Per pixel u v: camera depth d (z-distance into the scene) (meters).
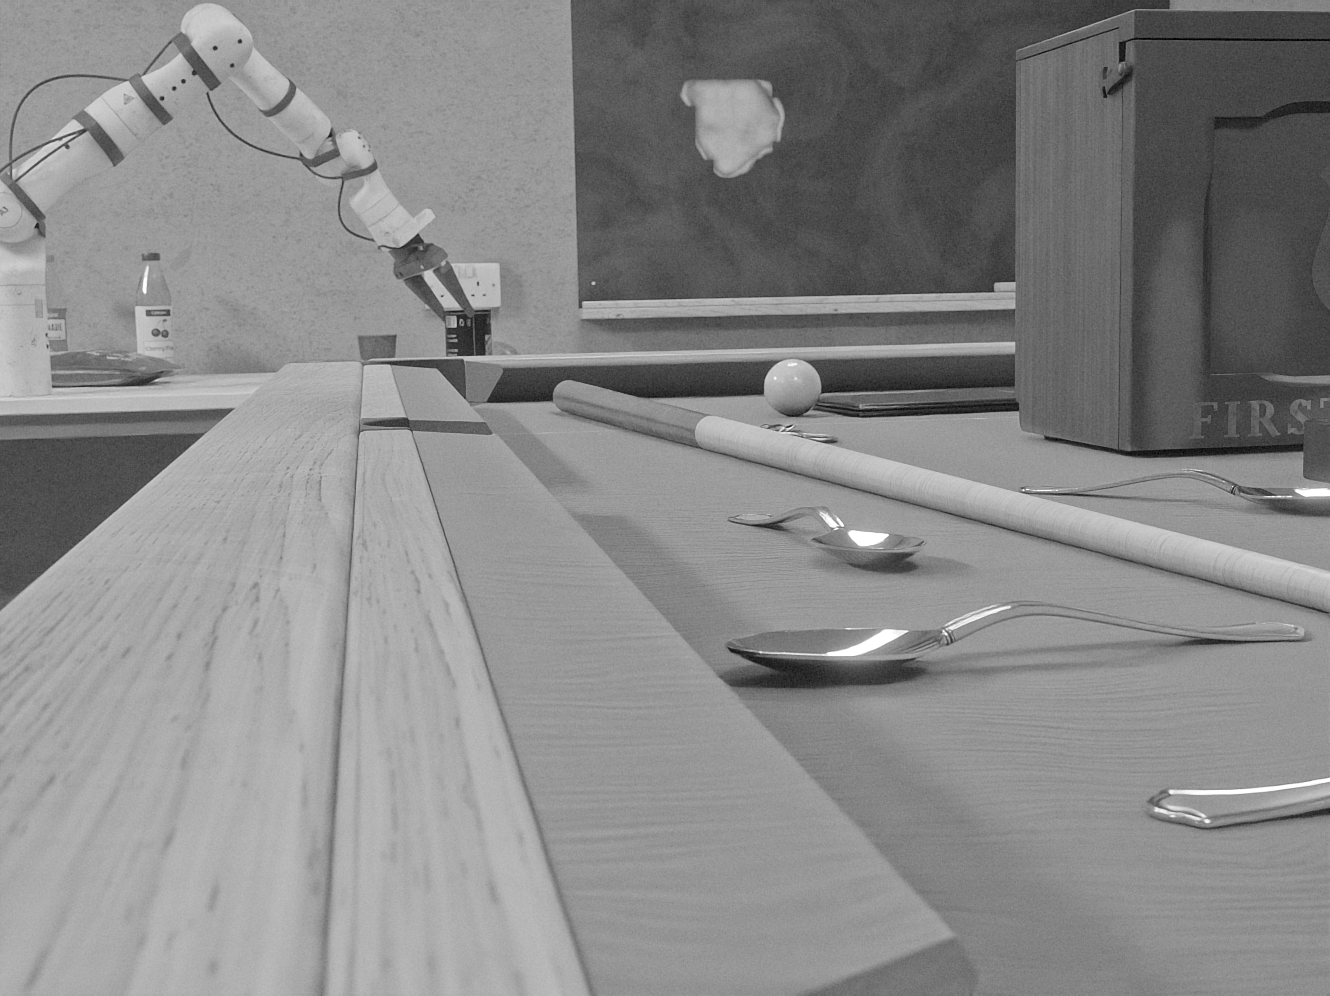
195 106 3.392
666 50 3.512
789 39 3.549
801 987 0.175
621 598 0.404
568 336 3.559
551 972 0.174
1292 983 0.274
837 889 0.206
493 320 3.531
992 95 3.630
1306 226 1.080
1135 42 1.038
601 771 0.253
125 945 0.184
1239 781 0.384
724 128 3.548
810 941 0.188
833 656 0.475
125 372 2.985
